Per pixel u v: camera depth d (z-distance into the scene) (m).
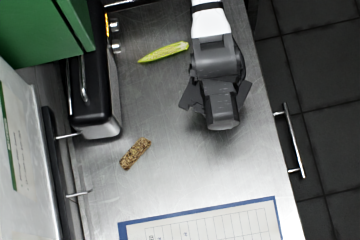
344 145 2.356
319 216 2.298
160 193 1.357
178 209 1.348
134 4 1.573
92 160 1.380
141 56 1.432
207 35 1.094
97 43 1.280
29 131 0.982
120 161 1.364
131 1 1.554
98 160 1.380
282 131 2.377
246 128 1.384
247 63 1.418
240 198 1.348
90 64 1.268
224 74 1.106
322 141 2.362
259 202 1.340
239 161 1.367
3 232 0.752
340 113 2.385
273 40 2.463
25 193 0.881
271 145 1.373
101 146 1.387
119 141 1.388
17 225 0.813
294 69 2.432
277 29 2.473
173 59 1.428
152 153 1.379
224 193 1.352
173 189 1.358
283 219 1.334
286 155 2.355
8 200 0.799
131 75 1.423
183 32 1.442
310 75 2.424
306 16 2.481
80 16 0.931
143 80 1.419
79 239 1.258
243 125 1.385
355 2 2.487
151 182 1.364
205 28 1.096
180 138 1.384
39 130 1.047
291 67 2.435
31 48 0.967
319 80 2.418
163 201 1.353
